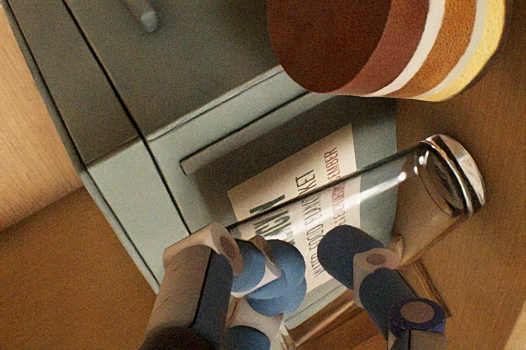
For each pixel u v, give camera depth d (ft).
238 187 1.580
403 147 1.766
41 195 2.859
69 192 2.934
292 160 1.611
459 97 1.356
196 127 1.380
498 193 1.406
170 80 1.407
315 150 1.628
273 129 1.502
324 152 1.651
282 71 1.396
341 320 9.099
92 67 1.470
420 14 0.872
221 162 1.493
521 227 1.384
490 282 1.675
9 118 2.488
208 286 0.604
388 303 0.739
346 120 1.609
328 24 0.943
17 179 2.724
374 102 1.614
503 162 1.322
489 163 1.378
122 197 1.413
